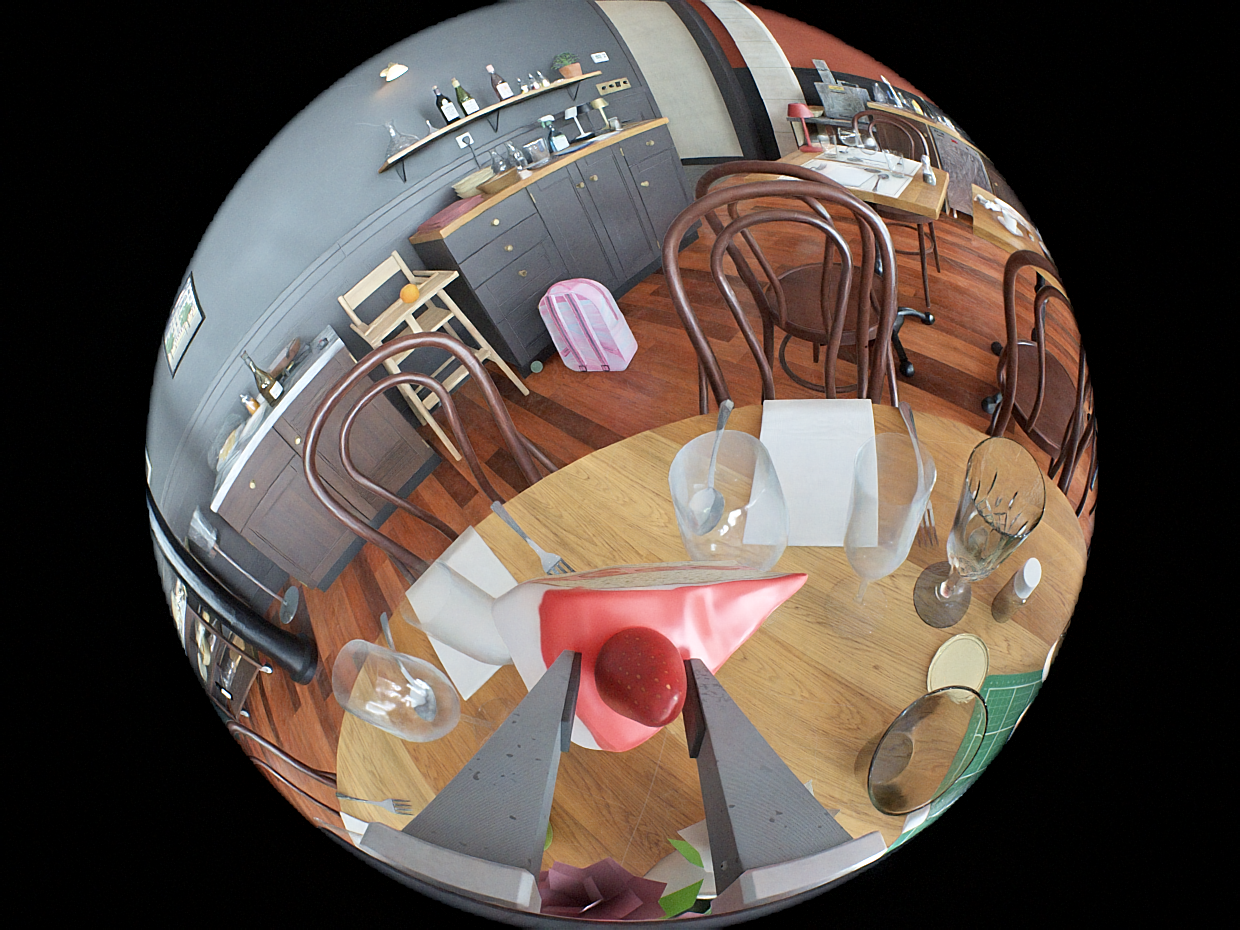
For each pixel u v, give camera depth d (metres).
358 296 1.698
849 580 0.368
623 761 0.333
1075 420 0.359
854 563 0.376
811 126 2.572
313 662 1.467
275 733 1.255
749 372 1.673
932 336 1.442
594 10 1.513
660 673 0.092
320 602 1.732
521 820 0.052
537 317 2.033
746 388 1.625
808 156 1.189
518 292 1.900
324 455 1.531
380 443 1.706
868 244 0.688
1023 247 0.542
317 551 1.626
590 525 0.519
